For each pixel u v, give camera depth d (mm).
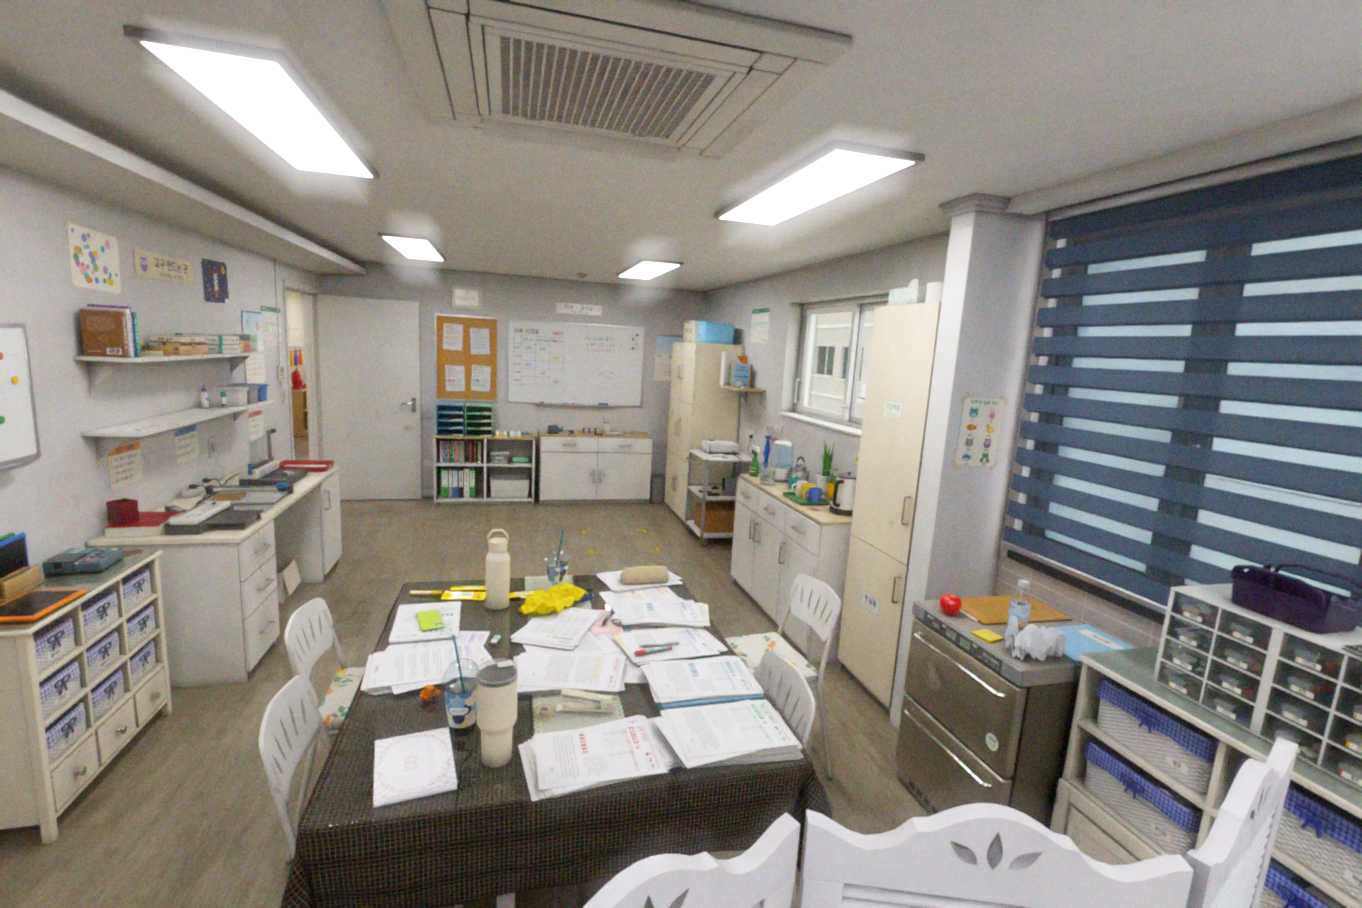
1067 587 2535
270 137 2222
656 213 3207
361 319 6240
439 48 1441
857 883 712
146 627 2621
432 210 3470
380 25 1410
